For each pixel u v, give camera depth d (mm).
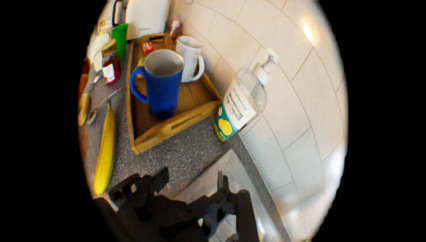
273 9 109
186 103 230
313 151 104
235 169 211
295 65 118
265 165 227
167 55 153
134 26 198
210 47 289
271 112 190
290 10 78
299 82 120
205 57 320
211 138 227
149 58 121
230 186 189
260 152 235
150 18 234
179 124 181
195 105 242
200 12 275
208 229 50
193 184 151
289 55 123
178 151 173
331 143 54
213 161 199
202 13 269
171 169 149
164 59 156
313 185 92
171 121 149
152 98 130
